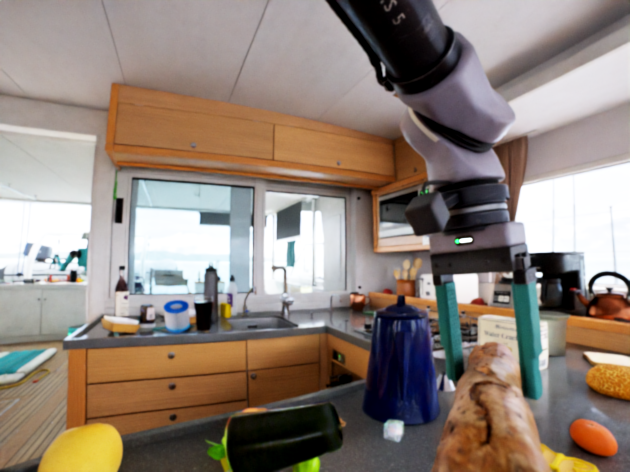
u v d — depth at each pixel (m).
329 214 2.854
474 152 0.281
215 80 1.422
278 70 1.347
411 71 0.235
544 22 0.979
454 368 0.306
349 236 2.333
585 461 0.431
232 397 1.277
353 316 1.801
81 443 0.347
